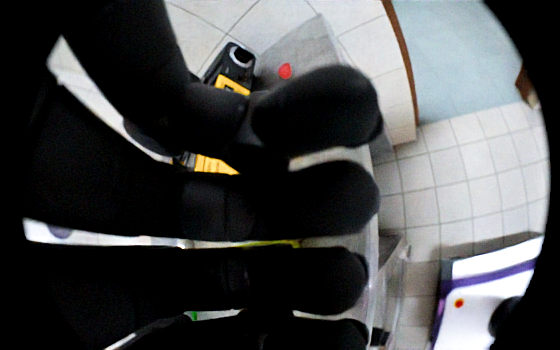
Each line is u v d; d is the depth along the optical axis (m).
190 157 0.260
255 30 0.323
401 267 0.630
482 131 0.504
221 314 0.257
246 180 0.059
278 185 0.052
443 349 0.249
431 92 0.746
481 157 0.508
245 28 0.314
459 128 0.614
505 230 0.339
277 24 0.309
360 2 0.227
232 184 0.055
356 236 0.139
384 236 0.785
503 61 0.299
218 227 0.051
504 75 0.324
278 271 0.050
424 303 0.558
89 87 0.299
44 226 0.145
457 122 0.624
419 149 0.787
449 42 0.606
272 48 0.332
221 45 0.356
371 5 0.227
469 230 0.506
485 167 0.486
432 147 0.731
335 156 0.172
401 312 0.626
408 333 0.540
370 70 0.428
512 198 0.335
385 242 0.560
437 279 0.559
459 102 0.610
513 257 0.213
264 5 0.256
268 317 0.052
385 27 0.275
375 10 0.237
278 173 0.055
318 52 0.222
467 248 0.490
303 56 0.245
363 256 0.052
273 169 0.053
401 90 0.483
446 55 0.642
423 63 0.778
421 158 0.772
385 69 0.411
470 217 0.517
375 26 0.280
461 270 0.400
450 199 0.619
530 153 0.243
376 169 0.959
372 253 0.134
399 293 0.592
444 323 0.311
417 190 0.763
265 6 0.259
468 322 0.234
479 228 0.465
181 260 0.052
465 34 0.486
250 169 0.055
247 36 0.339
